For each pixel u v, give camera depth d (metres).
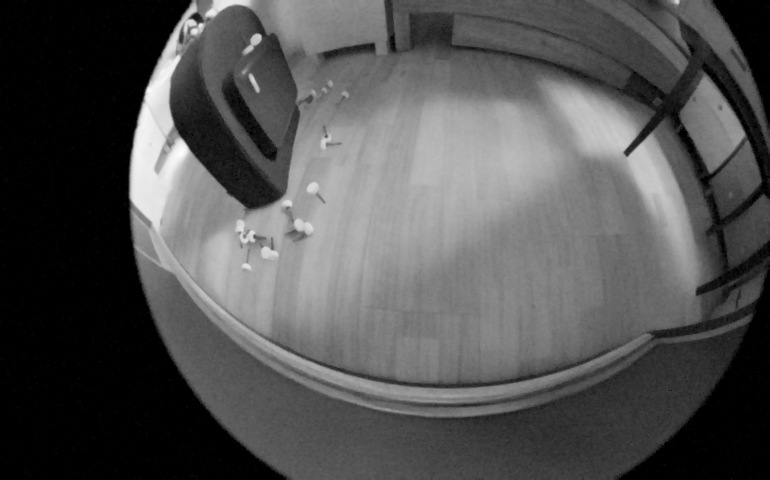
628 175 0.450
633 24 0.384
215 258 0.245
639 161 0.490
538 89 0.588
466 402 0.144
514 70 0.638
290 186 0.361
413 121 0.464
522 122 0.492
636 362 0.123
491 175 0.405
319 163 0.394
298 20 0.417
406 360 0.241
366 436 0.065
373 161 0.403
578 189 0.408
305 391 0.098
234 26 0.097
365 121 0.459
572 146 0.471
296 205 0.343
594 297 0.297
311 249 0.307
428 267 0.315
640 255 0.337
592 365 0.161
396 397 0.138
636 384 0.078
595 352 0.243
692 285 0.281
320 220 0.334
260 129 0.229
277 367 0.113
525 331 0.272
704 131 0.435
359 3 0.436
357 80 0.554
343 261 0.305
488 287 0.306
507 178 0.405
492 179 0.401
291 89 0.343
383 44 0.611
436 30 0.817
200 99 0.091
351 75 0.571
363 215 0.347
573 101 0.586
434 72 0.583
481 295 0.299
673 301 0.270
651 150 0.538
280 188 0.326
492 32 0.608
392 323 0.268
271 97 0.252
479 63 0.638
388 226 0.342
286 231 0.308
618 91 0.738
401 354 0.245
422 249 0.328
